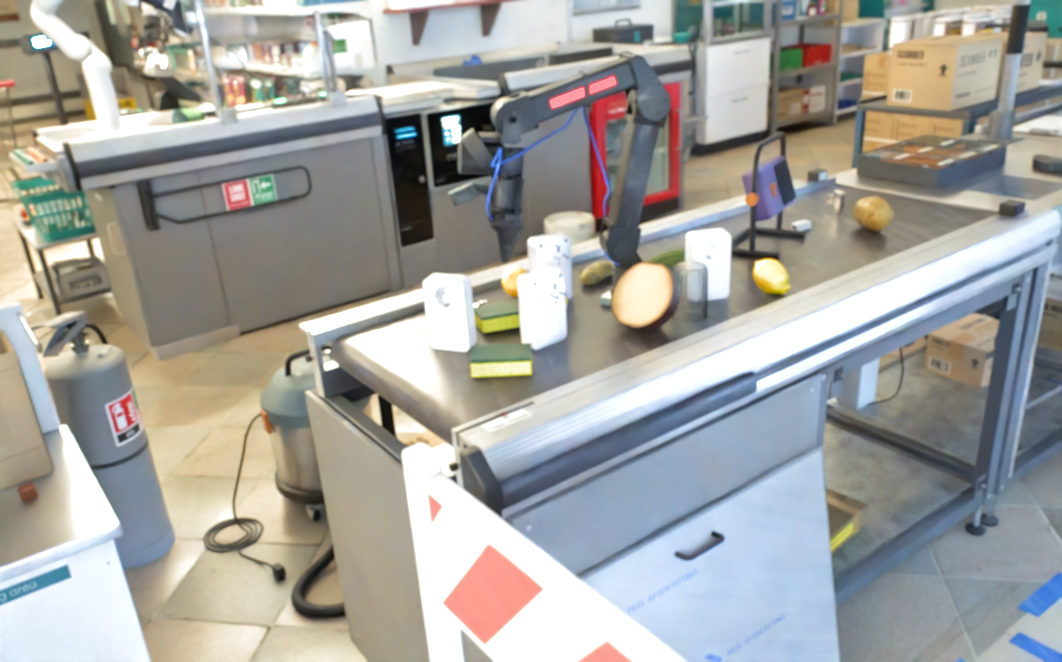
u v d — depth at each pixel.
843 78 7.554
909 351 3.408
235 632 2.207
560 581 0.780
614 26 6.218
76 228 4.195
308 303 4.183
